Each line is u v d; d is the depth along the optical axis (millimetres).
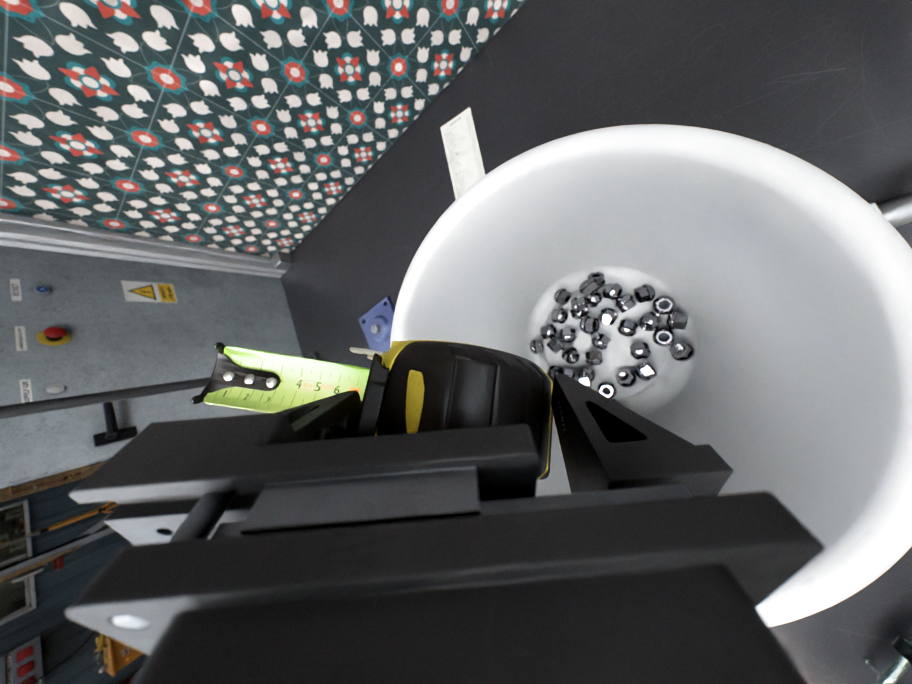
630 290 395
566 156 176
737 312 235
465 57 507
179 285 1213
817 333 154
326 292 741
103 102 389
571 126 432
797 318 166
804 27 310
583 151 170
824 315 146
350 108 515
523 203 221
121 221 552
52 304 907
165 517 58
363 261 668
